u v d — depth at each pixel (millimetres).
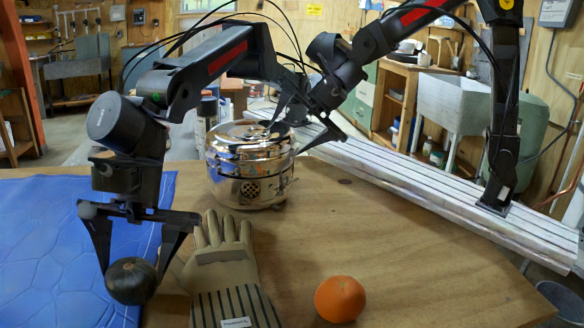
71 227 483
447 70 2625
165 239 357
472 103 1993
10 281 353
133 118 337
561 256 413
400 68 2625
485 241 517
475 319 358
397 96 3019
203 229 503
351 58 548
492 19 411
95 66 3738
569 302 1120
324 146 792
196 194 631
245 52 546
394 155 767
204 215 567
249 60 598
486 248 498
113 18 3942
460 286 419
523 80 1975
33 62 3464
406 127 2748
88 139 1139
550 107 1737
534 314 352
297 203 622
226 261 426
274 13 4543
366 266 466
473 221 547
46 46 3903
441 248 504
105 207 358
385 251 499
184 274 399
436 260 476
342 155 755
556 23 1536
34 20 3566
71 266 402
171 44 4432
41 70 4045
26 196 554
